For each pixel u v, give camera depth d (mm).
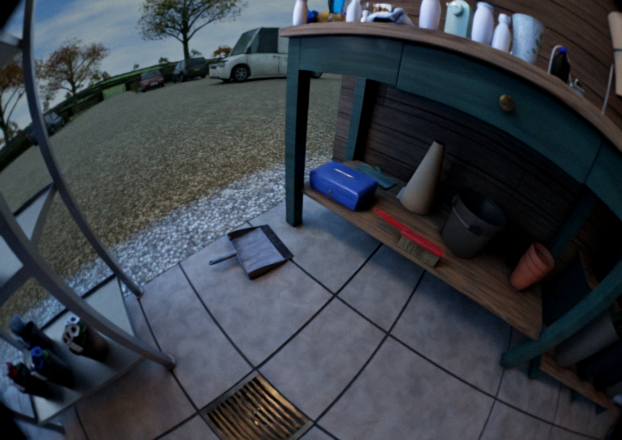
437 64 319
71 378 179
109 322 268
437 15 253
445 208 884
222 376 484
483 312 689
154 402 343
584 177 176
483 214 672
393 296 769
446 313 702
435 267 617
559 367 293
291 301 728
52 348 198
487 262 637
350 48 427
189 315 621
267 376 511
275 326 647
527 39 154
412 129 900
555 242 524
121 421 229
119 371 289
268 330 633
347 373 538
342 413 434
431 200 795
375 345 615
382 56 391
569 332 244
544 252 468
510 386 399
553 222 545
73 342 212
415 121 869
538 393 313
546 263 446
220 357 532
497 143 644
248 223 1024
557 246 508
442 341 610
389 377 524
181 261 799
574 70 218
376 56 400
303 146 782
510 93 244
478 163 746
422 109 821
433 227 771
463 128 726
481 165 739
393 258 920
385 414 425
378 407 446
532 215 625
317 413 433
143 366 424
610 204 128
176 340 537
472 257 643
